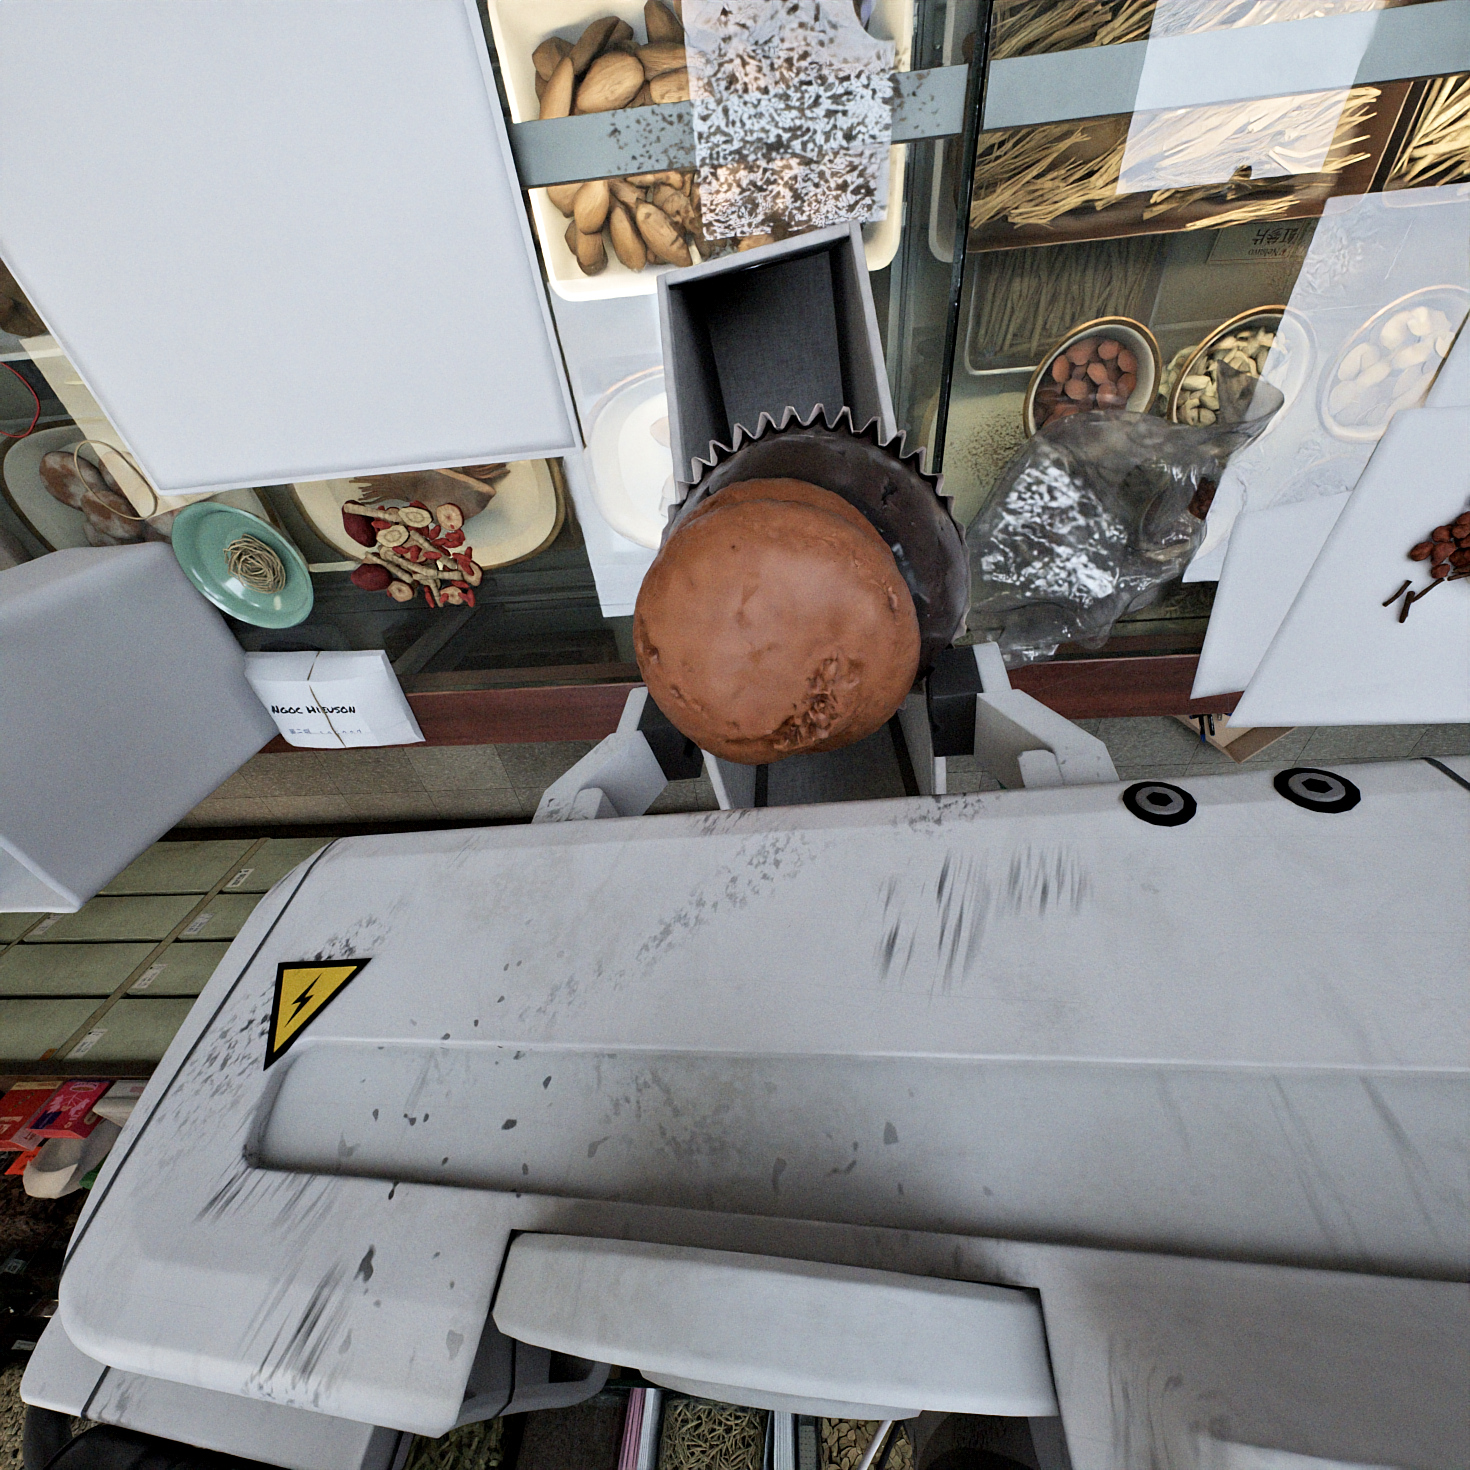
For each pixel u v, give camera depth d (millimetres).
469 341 416
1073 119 352
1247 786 79
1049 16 423
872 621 94
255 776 1992
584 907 90
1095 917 72
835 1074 69
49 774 426
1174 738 1744
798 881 85
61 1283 73
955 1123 63
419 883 102
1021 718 106
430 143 356
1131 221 511
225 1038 90
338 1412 59
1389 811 72
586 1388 78
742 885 86
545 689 601
